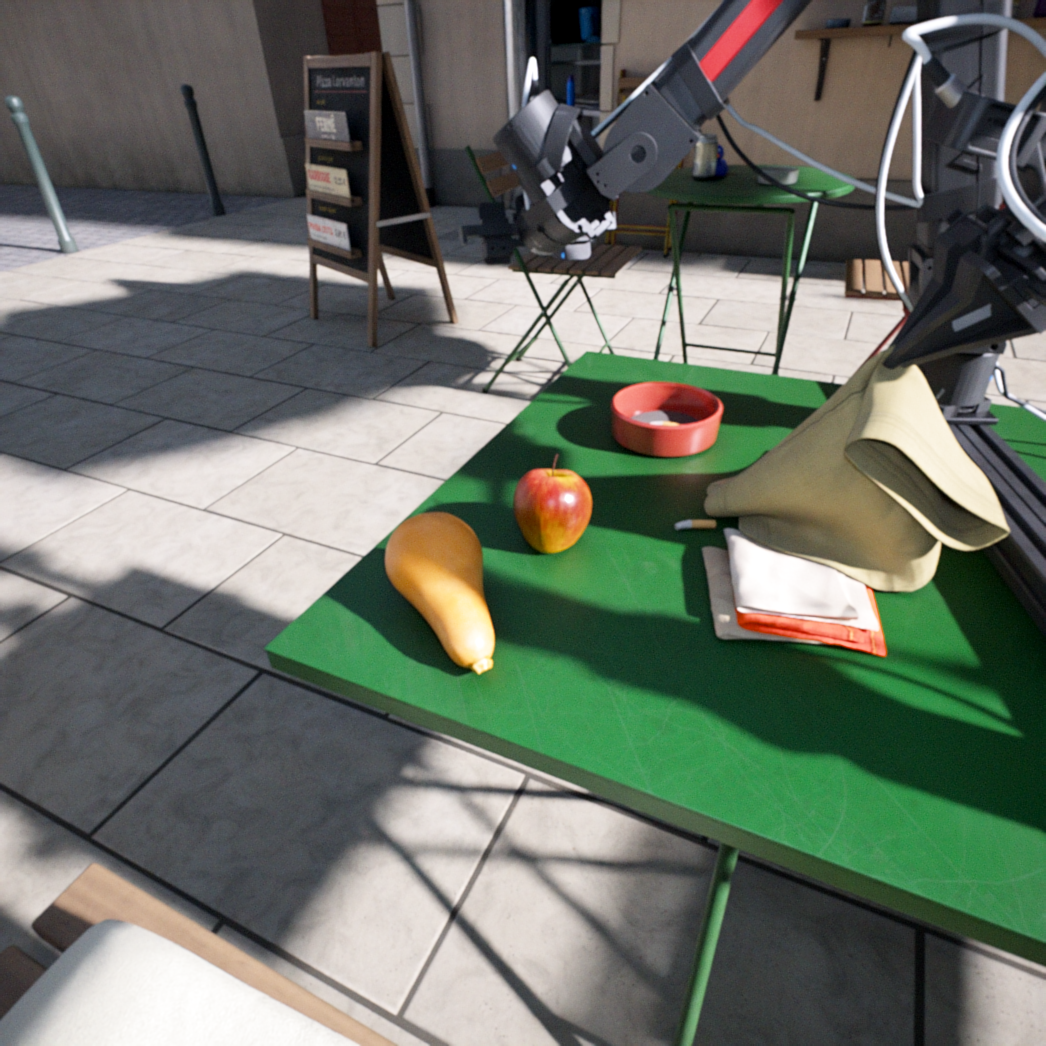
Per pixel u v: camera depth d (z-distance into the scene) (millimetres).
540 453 678
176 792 1199
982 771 368
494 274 3969
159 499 2026
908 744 383
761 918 991
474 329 3184
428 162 5652
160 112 6684
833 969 933
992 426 689
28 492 2086
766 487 522
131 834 1136
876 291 1886
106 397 2680
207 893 1050
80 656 1490
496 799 1165
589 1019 895
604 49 3855
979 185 532
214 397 2638
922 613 470
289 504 1973
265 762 1244
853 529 502
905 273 2019
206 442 2323
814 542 531
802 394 768
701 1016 894
